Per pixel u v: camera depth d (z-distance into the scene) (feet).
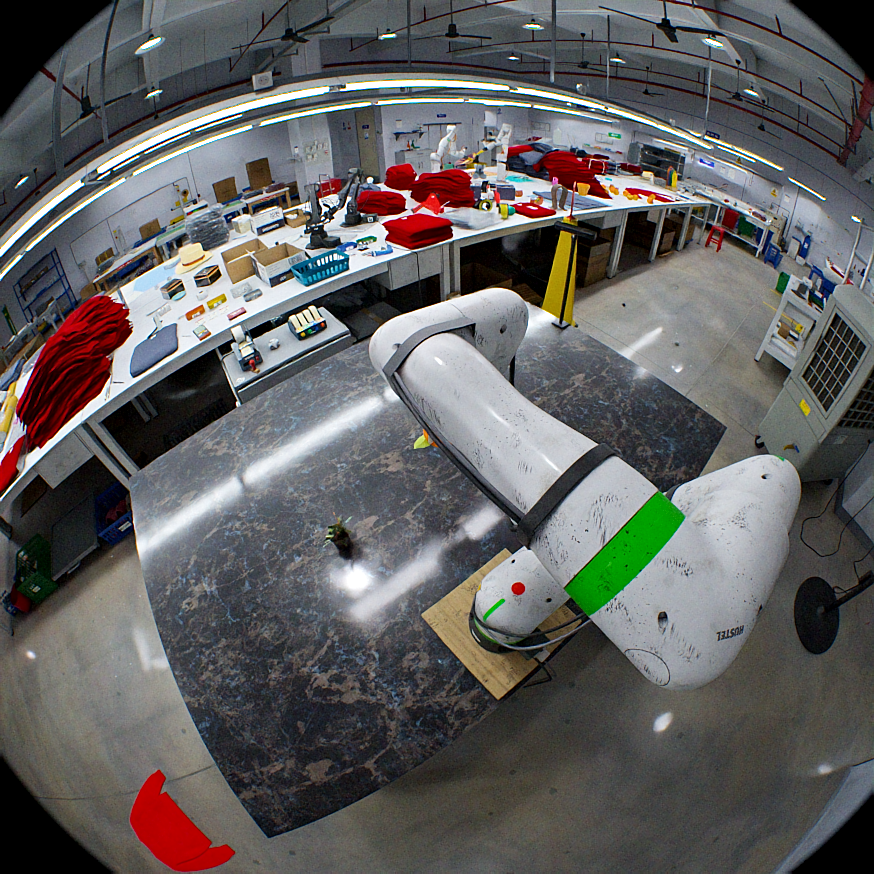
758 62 6.647
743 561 0.721
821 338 4.374
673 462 3.443
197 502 3.231
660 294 11.741
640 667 0.773
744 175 20.249
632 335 9.779
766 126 14.679
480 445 1.148
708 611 0.665
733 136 18.362
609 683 4.232
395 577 2.797
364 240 7.161
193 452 3.674
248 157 21.354
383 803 3.165
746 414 7.658
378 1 10.682
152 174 16.594
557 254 7.517
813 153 12.294
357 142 23.491
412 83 4.356
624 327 10.052
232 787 1.503
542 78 28.684
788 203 18.127
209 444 3.750
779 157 15.865
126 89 6.801
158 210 19.012
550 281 8.023
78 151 9.675
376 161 23.343
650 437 3.674
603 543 0.834
